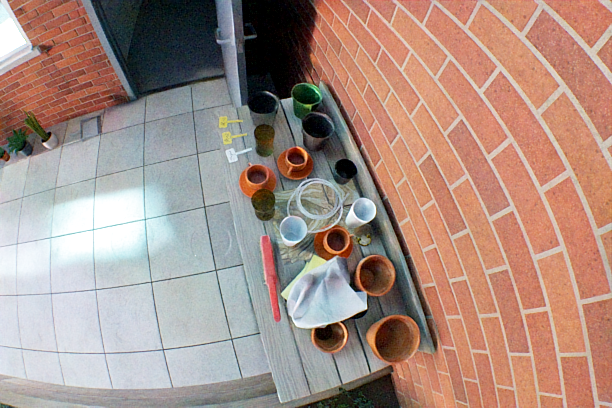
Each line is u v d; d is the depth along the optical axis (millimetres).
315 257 807
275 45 1963
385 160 844
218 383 1212
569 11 180
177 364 1274
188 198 1798
